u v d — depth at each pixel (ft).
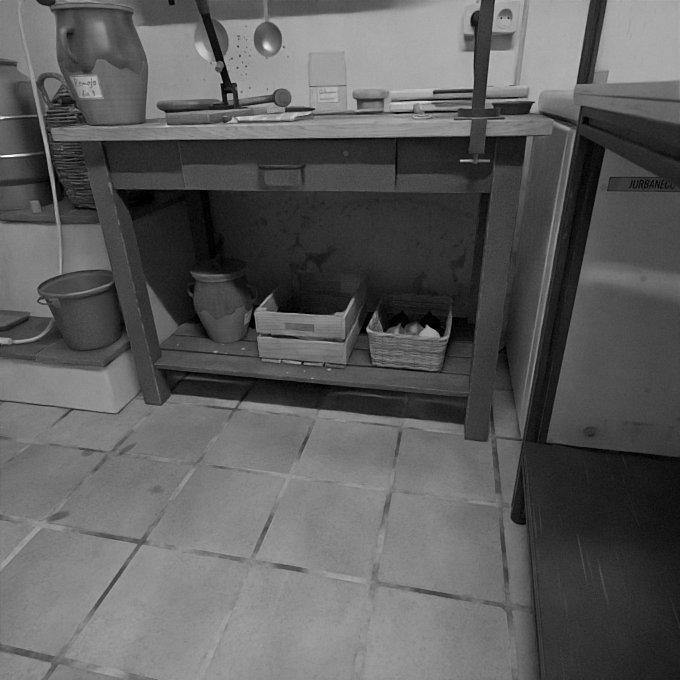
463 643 2.854
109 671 2.773
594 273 3.473
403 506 3.807
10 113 4.986
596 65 2.439
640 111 1.356
